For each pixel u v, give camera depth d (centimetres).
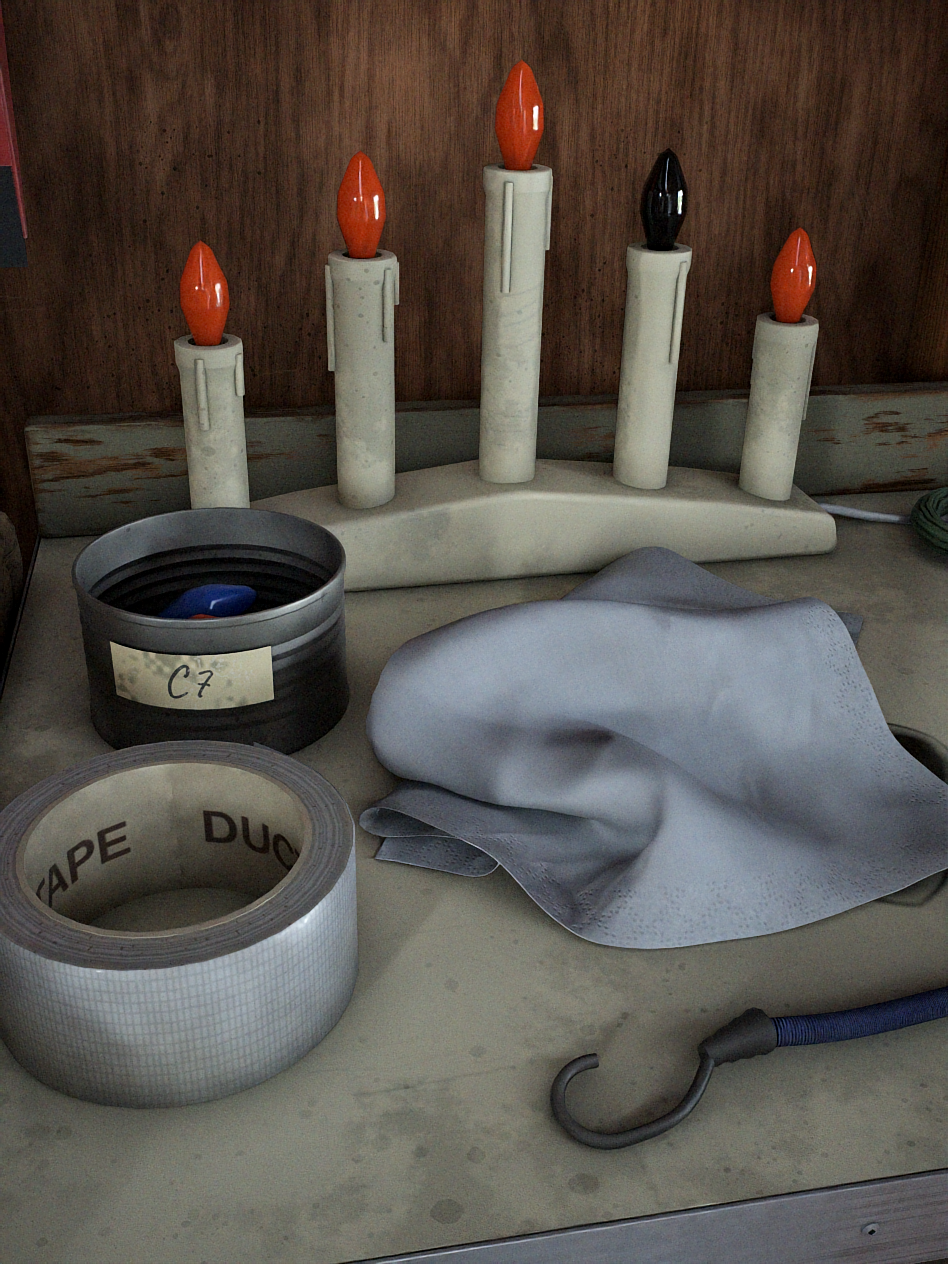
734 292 77.1
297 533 52.7
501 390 58.7
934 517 65.6
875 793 46.5
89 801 38.1
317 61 66.8
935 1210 32.8
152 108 66.4
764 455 63.4
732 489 64.6
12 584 58.7
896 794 46.5
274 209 69.9
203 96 66.6
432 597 60.1
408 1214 30.9
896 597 61.2
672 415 61.7
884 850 43.4
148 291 70.6
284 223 70.3
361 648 55.6
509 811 43.9
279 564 53.8
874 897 41.4
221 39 65.5
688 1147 32.8
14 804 37.1
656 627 46.3
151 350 72.1
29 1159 32.0
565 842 43.4
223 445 56.8
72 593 59.6
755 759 47.0
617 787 41.6
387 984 37.7
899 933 40.1
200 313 54.2
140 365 72.4
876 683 53.9
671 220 56.9
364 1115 33.4
